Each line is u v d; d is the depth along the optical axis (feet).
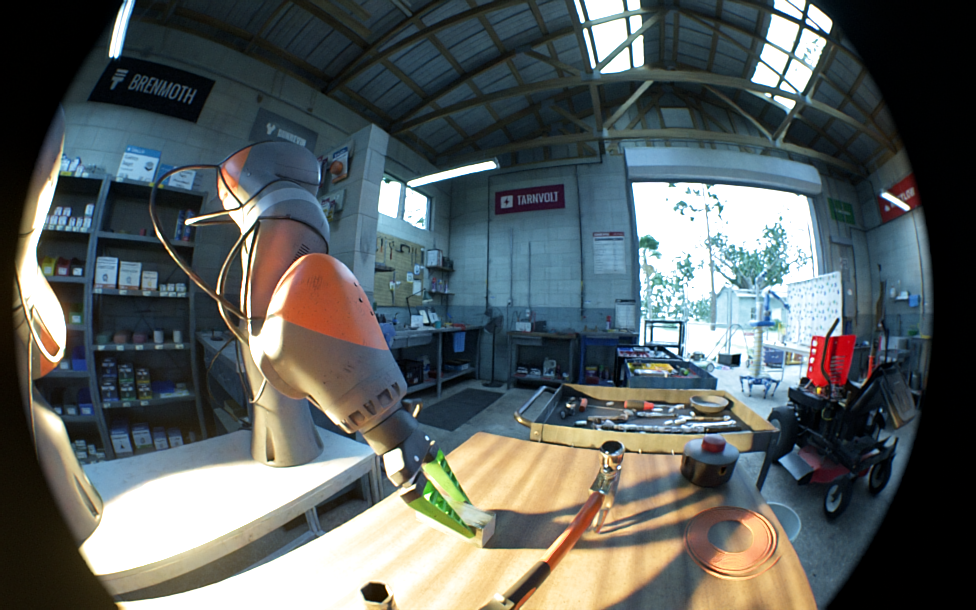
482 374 15.451
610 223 12.446
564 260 13.523
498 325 13.936
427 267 14.724
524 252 14.488
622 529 0.875
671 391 2.825
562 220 13.565
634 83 11.004
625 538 0.814
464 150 15.532
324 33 5.896
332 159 4.953
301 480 1.738
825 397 2.329
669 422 2.188
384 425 0.905
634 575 0.596
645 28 6.070
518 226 14.652
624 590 0.540
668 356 6.446
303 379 0.852
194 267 4.184
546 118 13.918
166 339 4.007
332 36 6.170
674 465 1.300
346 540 0.815
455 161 14.569
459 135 14.090
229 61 4.170
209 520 0.902
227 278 5.983
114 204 2.384
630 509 1.002
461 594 0.620
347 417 0.849
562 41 8.515
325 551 0.721
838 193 5.010
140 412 3.221
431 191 14.831
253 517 1.137
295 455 1.947
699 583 0.427
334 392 0.842
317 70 7.292
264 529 1.174
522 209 14.535
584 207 13.034
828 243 6.052
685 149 9.508
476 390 13.105
